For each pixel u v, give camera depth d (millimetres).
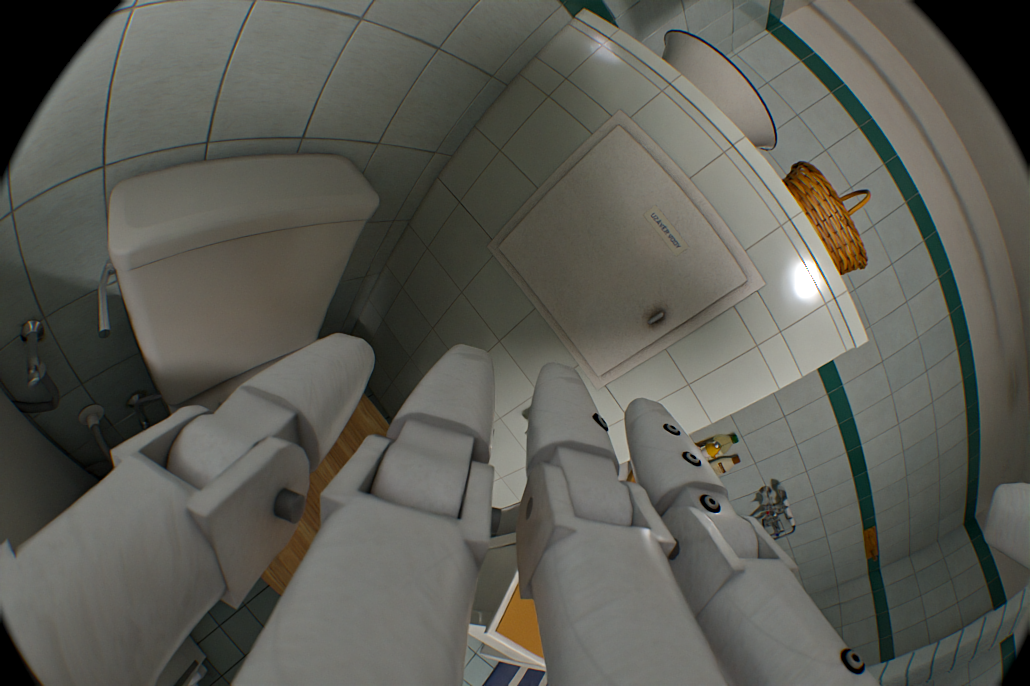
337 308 862
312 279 453
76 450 277
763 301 446
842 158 554
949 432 582
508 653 750
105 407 330
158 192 173
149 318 229
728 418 1190
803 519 1138
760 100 335
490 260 677
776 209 369
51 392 147
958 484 562
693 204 431
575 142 481
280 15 127
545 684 978
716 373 540
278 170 303
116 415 374
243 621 545
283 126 288
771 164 721
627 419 67
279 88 227
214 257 261
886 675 373
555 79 431
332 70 256
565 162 505
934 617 420
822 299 384
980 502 450
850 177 569
